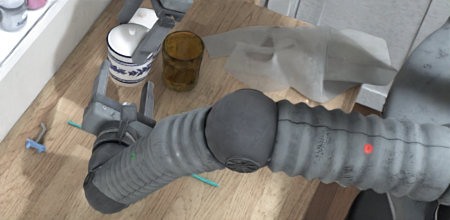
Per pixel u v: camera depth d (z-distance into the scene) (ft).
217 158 3.053
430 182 2.888
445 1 7.496
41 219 4.535
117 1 5.705
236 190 4.659
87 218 4.539
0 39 3.879
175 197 4.629
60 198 4.627
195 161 3.126
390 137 2.918
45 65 5.094
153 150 3.239
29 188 4.672
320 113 2.967
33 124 4.982
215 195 4.637
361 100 8.867
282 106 2.985
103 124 4.138
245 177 4.718
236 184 4.686
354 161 2.904
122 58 4.555
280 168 2.979
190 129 3.126
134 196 3.602
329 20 8.370
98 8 5.558
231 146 2.946
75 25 5.294
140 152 3.379
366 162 2.911
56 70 5.294
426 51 3.985
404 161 2.897
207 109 3.141
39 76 5.074
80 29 5.402
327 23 8.410
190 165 3.170
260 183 4.690
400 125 2.959
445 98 3.770
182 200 4.615
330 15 8.319
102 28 5.529
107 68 4.458
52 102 5.097
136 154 3.421
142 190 3.510
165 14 4.256
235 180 4.705
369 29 8.189
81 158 4.811
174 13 4.261
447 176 2.872
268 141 2.932
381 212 4.643
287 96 5.124
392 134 2.922
